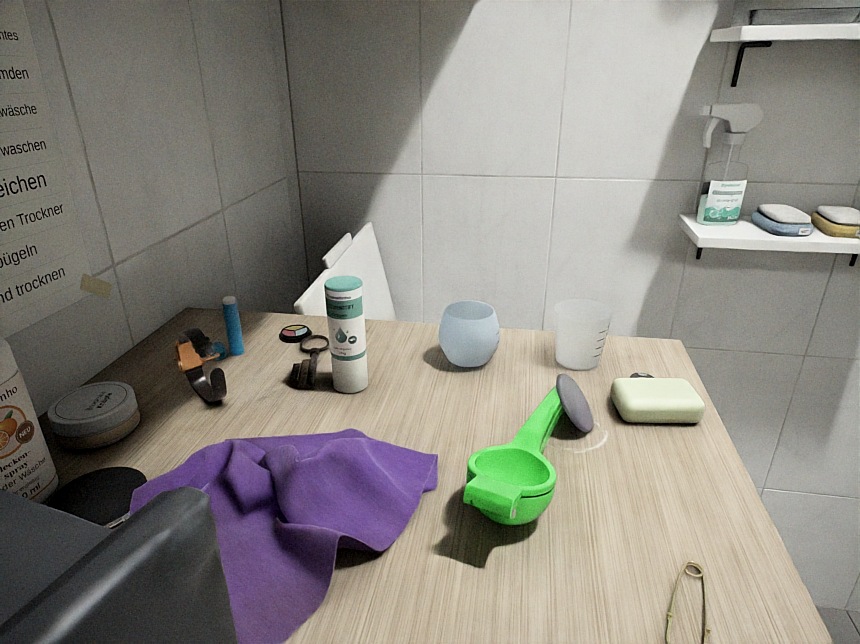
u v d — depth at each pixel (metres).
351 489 0.432
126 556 0.102
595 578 0.374
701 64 0.941
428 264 1.176
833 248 0.885
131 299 0.675
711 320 1.120
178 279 0.766
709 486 0.451
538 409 0.475
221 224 0.866
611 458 0.483
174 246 0.752
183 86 0.749
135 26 0.651
